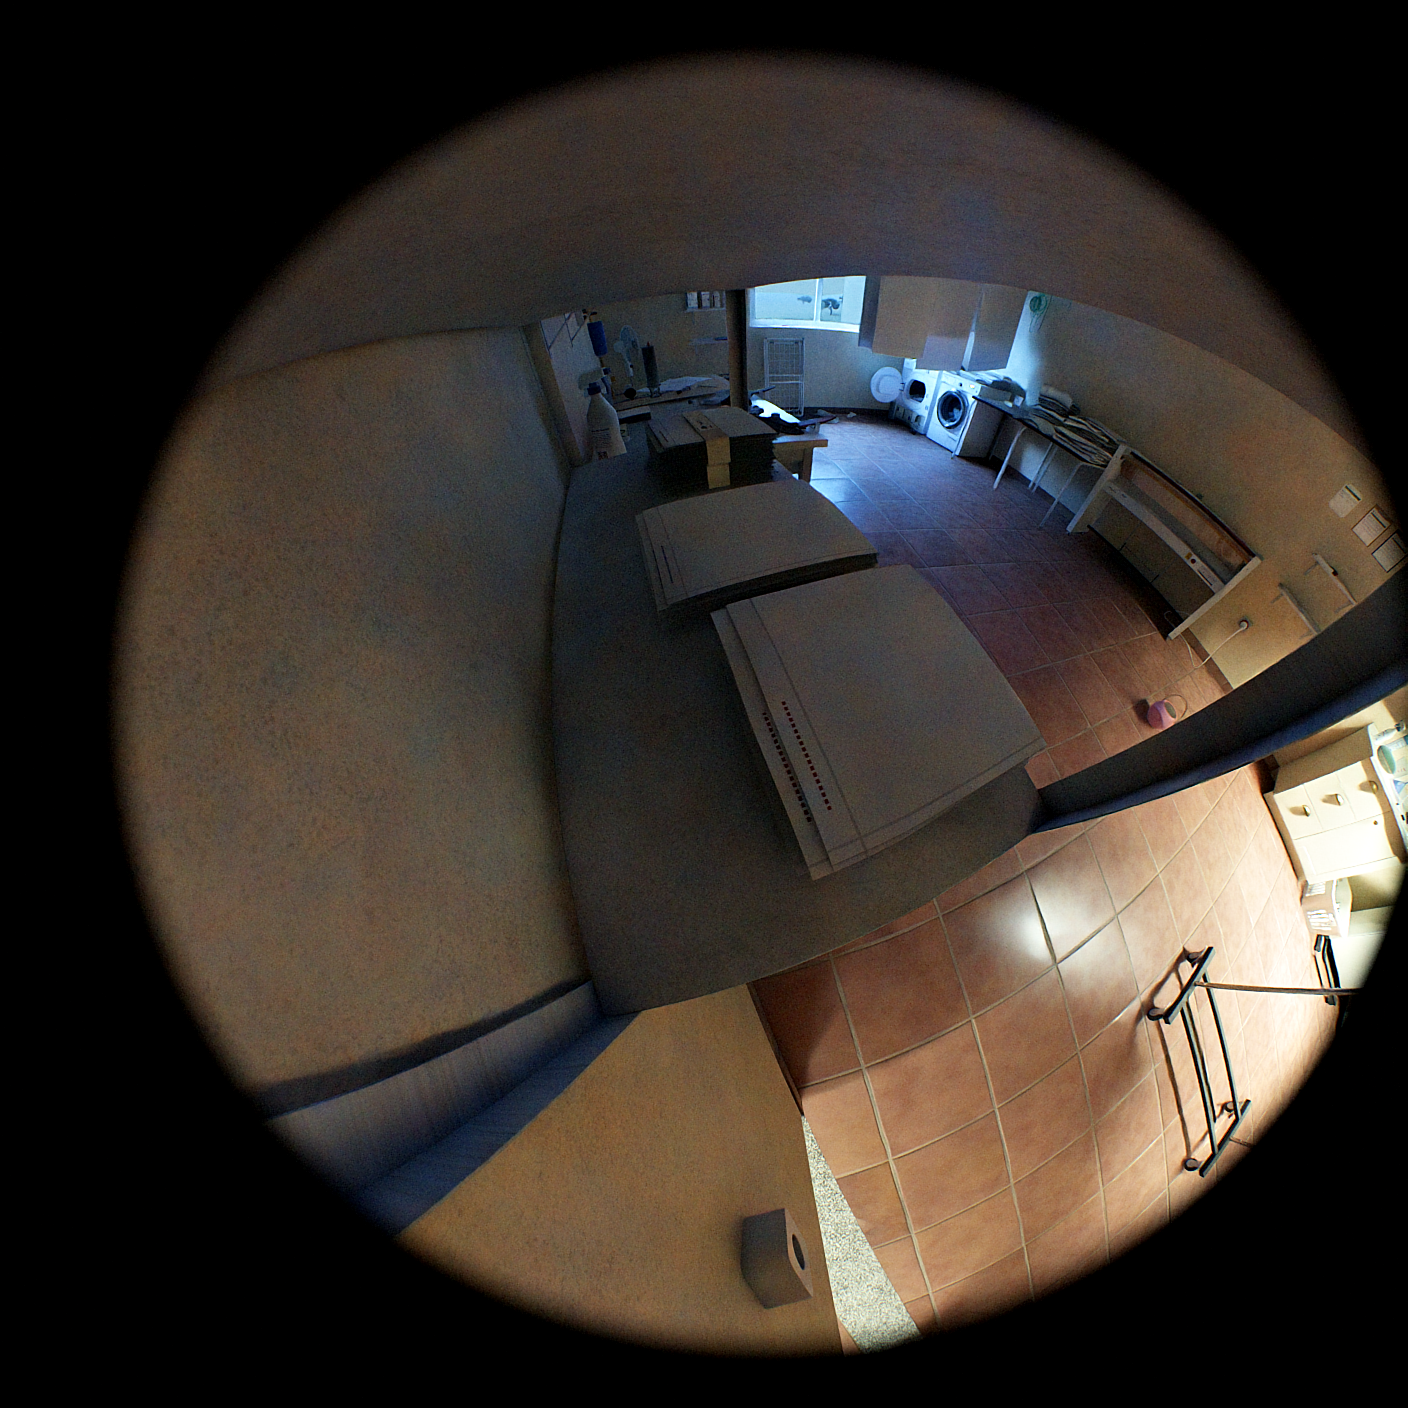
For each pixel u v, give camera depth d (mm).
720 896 236
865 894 235
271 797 50
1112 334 1157
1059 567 1995
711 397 1103
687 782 281
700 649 351
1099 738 1294
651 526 399
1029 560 1997
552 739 322
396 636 136
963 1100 621
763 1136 317
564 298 210
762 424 502
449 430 191
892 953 919
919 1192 438
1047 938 887
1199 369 754
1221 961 630
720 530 389
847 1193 467
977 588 1789
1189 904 824
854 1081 701
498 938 145
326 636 87
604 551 444
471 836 161
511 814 211
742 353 536
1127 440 1576
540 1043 118
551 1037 128
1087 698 1412
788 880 242
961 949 906
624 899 231
